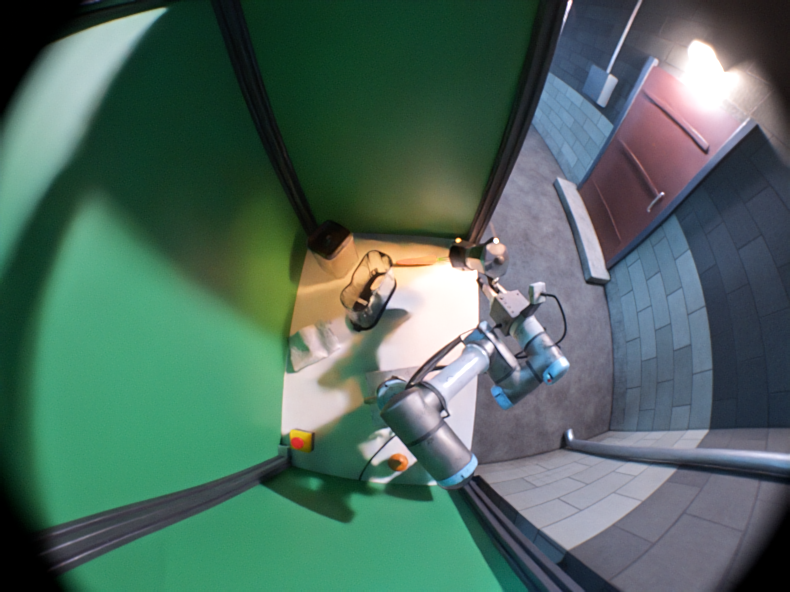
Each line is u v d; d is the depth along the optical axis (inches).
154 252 8.79
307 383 31.00
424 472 27.39
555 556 10.10
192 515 6.45
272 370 27.67
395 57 10.96
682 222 23.14
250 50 6.83
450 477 12.30
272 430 26.19
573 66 38.19
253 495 14.82
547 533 14.73
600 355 61.88
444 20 6.48
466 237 36.05
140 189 5.86
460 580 6.39
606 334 63.96
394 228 35.96
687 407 18.79
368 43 9.34
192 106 6.64
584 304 67.30
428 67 11.83
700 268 18.84
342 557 9.06
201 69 4.78
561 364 15.64
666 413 26.88
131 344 6.98
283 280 29.89
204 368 14.93
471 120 17.04
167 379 10.23
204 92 6.80
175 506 5.38
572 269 71.12
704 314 17.95
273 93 13.19
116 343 5.59
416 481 26.97
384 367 31.74
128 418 5.37
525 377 17.12
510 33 6.17
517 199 79.52
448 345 19.88
